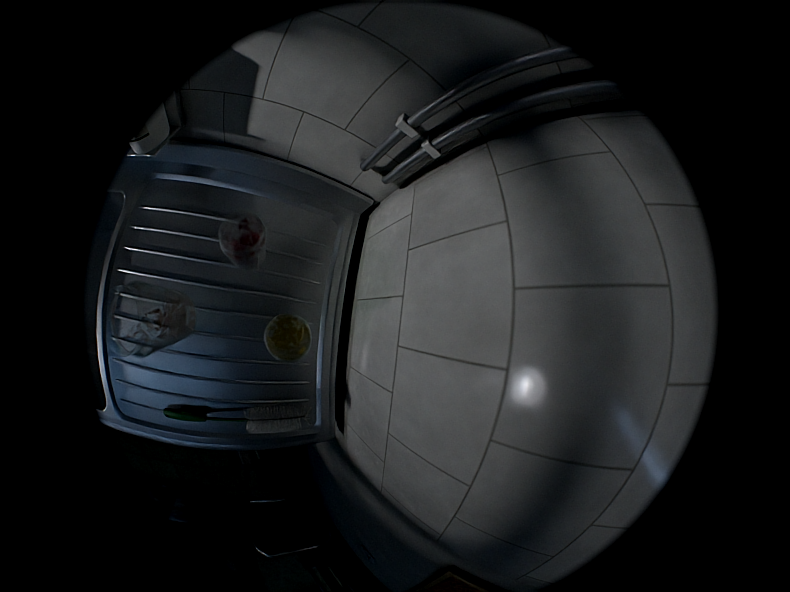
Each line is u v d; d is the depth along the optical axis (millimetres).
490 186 150
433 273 205
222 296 201
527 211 119
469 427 137
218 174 143
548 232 105
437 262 202
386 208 324
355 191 307
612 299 62
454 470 132
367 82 79
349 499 314
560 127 63
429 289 206
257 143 137
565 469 56
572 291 90
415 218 246
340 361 402
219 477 401
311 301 320
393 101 111
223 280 200
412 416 195
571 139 60
